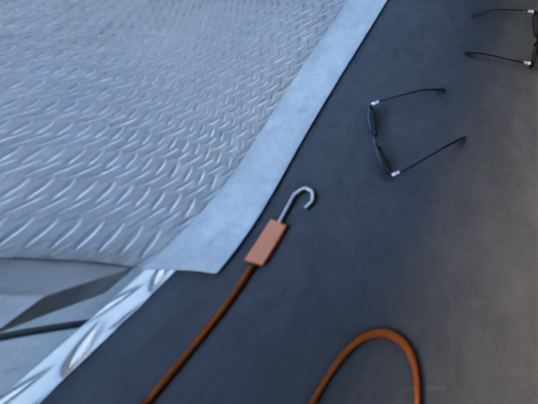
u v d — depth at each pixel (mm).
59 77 828
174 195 531
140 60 822
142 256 483
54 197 596
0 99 803
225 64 720
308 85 613
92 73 819
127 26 949
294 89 608
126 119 685
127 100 726
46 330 937
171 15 948
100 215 549
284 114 581
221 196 505
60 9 1059
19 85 828
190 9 945
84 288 463
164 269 469
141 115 683
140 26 938
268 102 601
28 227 572
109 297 940
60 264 510
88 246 521
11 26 1013
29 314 448
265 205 500
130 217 530
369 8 715
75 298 462
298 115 581
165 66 783
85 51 890
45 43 938
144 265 474
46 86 811
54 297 453
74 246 528
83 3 1073
